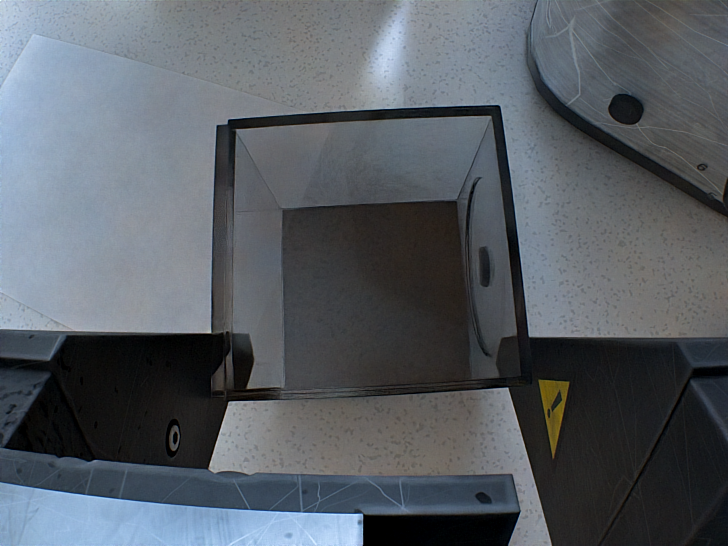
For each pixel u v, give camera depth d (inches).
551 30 7.38
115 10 9.47
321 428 7.68
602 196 8.41
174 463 3.91
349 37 9.16
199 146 8.72
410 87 8.90
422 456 7.57
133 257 8.31
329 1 9.35
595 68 6.95
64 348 2.44
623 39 6.16
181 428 4.10
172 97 8.96
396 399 7.76
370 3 9.32
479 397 7.74
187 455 4.21
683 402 2.40
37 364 2.32
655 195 8.40
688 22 5.28
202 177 8.59
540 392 4.62
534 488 7.42
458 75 8.94
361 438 7.64
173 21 9.35
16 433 2.03
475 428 7.64
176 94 8.97
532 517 7.32
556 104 8.26
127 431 3.12
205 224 8.41
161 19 9.37
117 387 3.01
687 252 8.17
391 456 7.58
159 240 8.37
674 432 2.46
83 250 8.36
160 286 8.20
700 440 2.22
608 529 3.09
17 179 8.69
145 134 8.80
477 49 9.06
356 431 7.67
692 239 8.22
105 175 8.65
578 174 8.50
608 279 8.10
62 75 9.16
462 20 9.21
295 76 9.00
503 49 9.06
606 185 8.45
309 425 7.70
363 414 7.72
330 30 9.20
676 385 2.45
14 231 8.47
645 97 6.76
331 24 9.23
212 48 9.18
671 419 2.50
